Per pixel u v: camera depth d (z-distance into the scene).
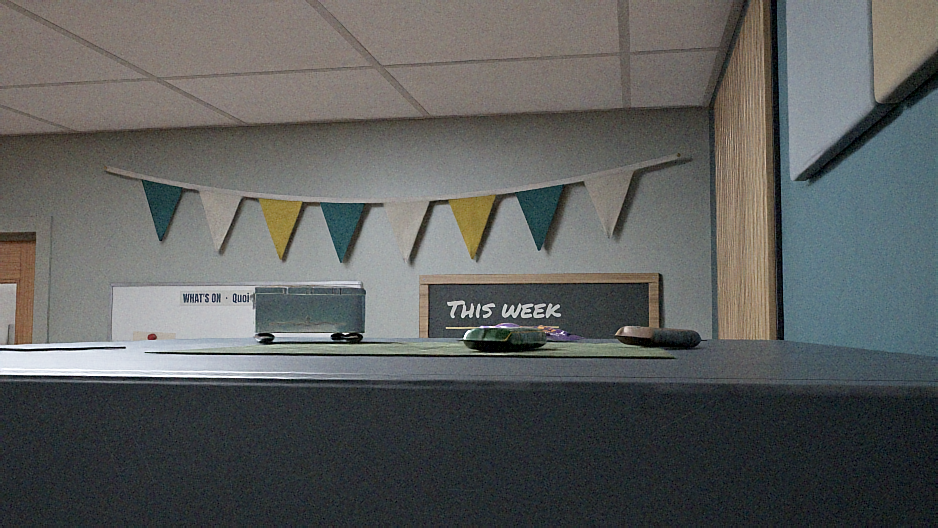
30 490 0.347
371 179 2.743
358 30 1.912
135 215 2.885
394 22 1.861
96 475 0.343
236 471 0.332
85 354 0.564
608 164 2.610
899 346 0.737
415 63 2.154
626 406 0.307
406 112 2.656
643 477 0.304
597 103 2.542
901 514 0.289
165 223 2.815
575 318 2.581
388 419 0.323
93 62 2.151
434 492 0.318
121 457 0.341
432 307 2.662
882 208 0.784
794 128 1.075
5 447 0.351
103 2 1.748
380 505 0.321
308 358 0.507
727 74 1.864
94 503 0.342
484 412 0.316
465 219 2.637
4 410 0.352
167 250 2.855
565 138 2.639
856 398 0.293
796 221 1.199
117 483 0.341
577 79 2.292
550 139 2.647
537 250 2.632
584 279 2.575
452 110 2.629
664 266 2.560
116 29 1.909
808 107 0.988
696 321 2.533
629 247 2.582
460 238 2.678
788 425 0.297
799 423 0.296
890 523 0.289
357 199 2.699
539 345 0.643
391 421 0.322
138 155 2.897
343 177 2.760
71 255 2.918
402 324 2.694
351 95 2.459
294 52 2.069
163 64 2.167
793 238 1.222
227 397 0.335
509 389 0.315
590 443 0.309
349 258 2.739
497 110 2.627
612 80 2.301
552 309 2.595
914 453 0.289
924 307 0.673
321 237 2.761
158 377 0.342
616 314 2.560
